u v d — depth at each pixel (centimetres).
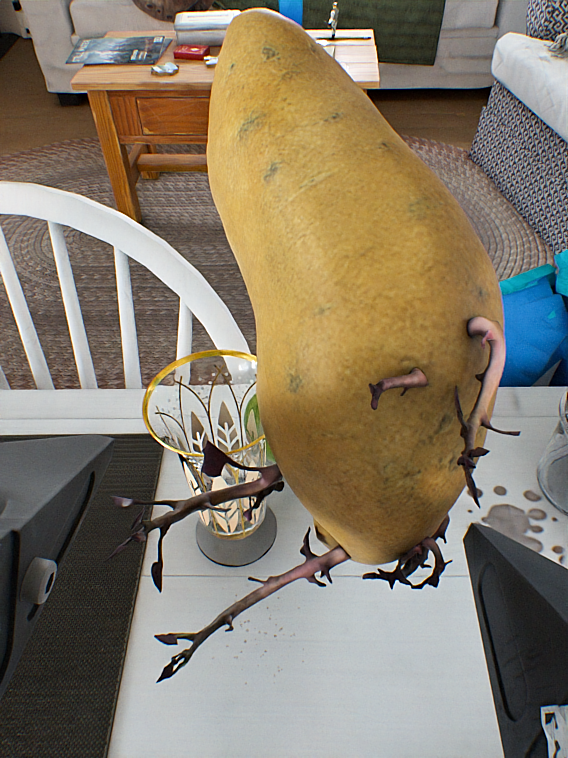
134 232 56.6
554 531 46.9
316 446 11.1
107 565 45.5
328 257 10.7
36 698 39.3
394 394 10.4
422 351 10.3
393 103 279.3
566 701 8.8
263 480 13.1
